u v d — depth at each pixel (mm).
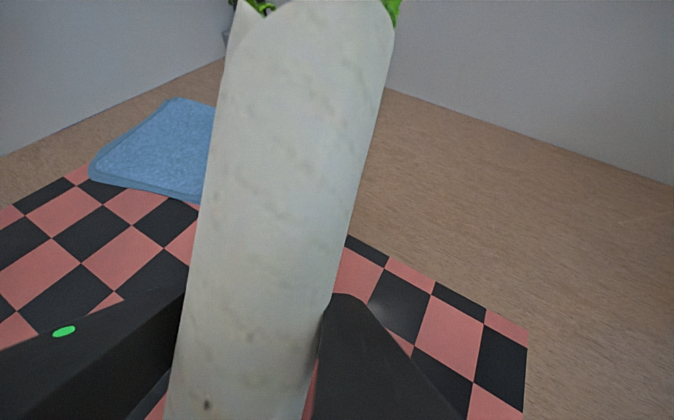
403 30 332
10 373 54
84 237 208
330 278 82
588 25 246
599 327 193
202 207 73
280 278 67
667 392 169
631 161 304
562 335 187
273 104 62
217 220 67
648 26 228
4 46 227
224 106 68
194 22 359
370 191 262
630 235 250
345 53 64
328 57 62
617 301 207
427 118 354
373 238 227
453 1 286
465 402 158
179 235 215
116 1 278
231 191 65
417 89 377
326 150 66
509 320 191
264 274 65
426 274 210
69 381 53
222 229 66
